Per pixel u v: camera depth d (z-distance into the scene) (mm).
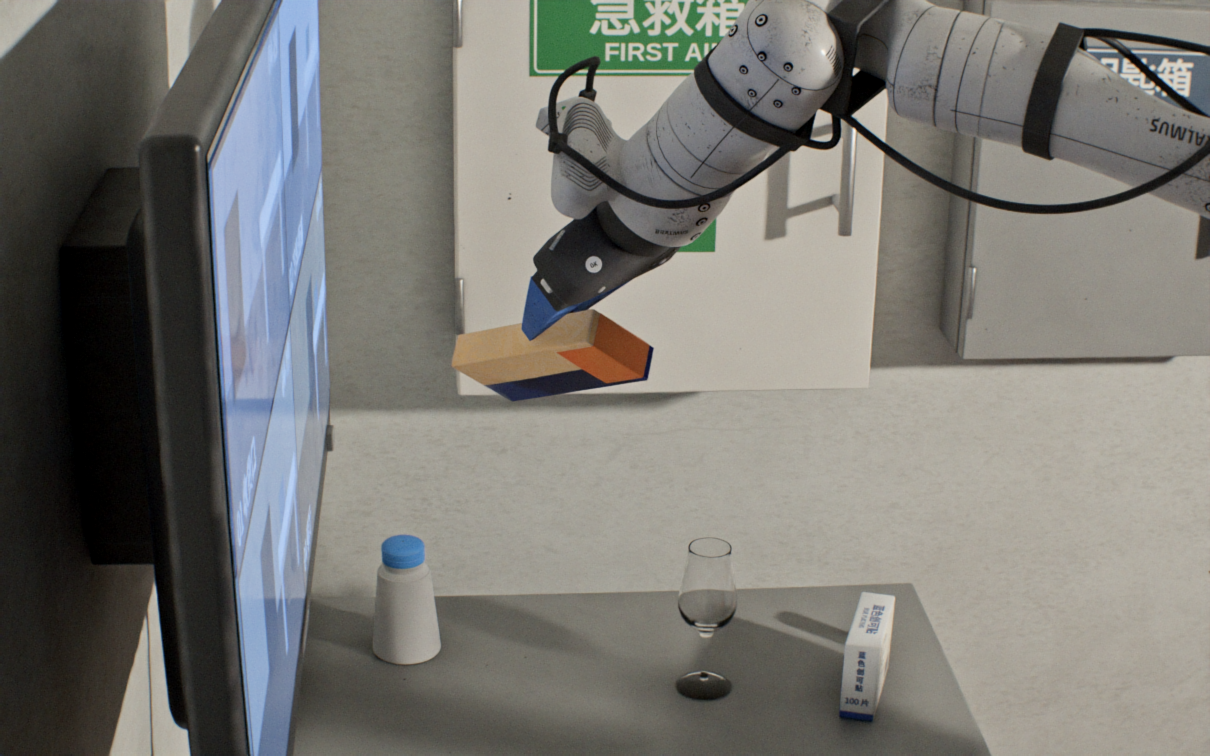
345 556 1861
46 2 747
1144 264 1716
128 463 808
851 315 1642
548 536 1870
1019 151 1665
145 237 566
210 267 576
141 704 960
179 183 559
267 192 751
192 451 592
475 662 1696
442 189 1727
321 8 1655
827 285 1630
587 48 1534
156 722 1007
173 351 579
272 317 768
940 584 1926
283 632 786
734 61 1080
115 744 879
